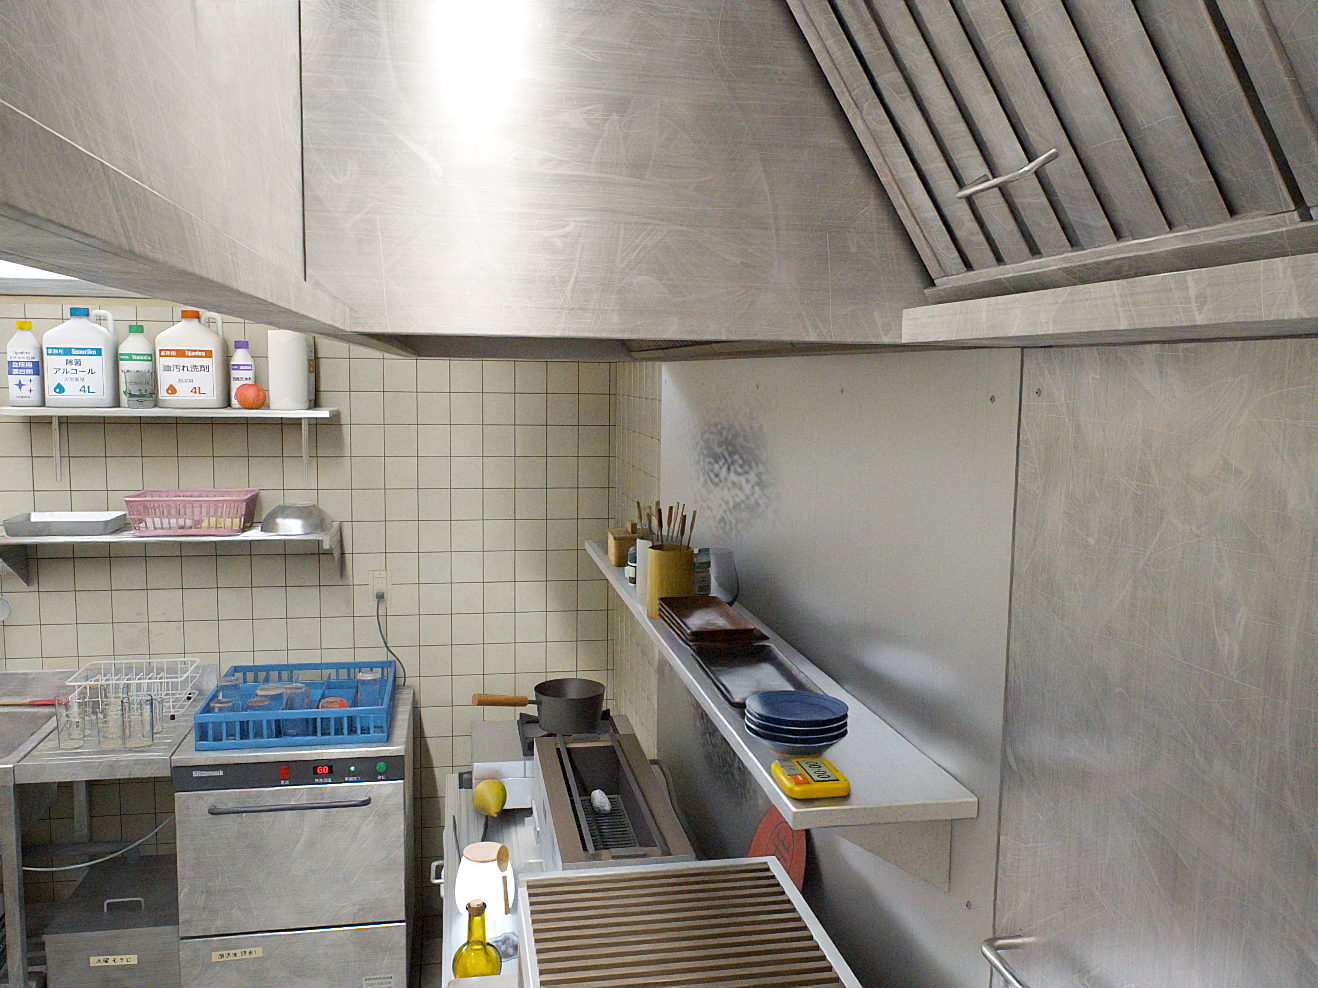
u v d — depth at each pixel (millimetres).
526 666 3608
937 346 1044
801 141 927
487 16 869
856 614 1427
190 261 347
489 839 2379
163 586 3371
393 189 871
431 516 3497
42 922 3261
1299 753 675
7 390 3230
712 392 2214
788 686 1412
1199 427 763
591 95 891
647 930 1357
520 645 3597
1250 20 498
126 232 279
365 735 2977
